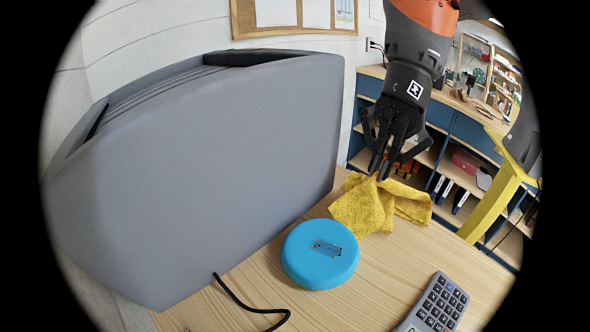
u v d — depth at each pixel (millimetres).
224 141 159
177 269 173
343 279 216
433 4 125
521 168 271
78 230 73
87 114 187
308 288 219
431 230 275
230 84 139
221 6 479
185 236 167
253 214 230
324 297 218
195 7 421
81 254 75
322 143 268
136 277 132
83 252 78
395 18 176
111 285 105
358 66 1217
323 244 253
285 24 678
